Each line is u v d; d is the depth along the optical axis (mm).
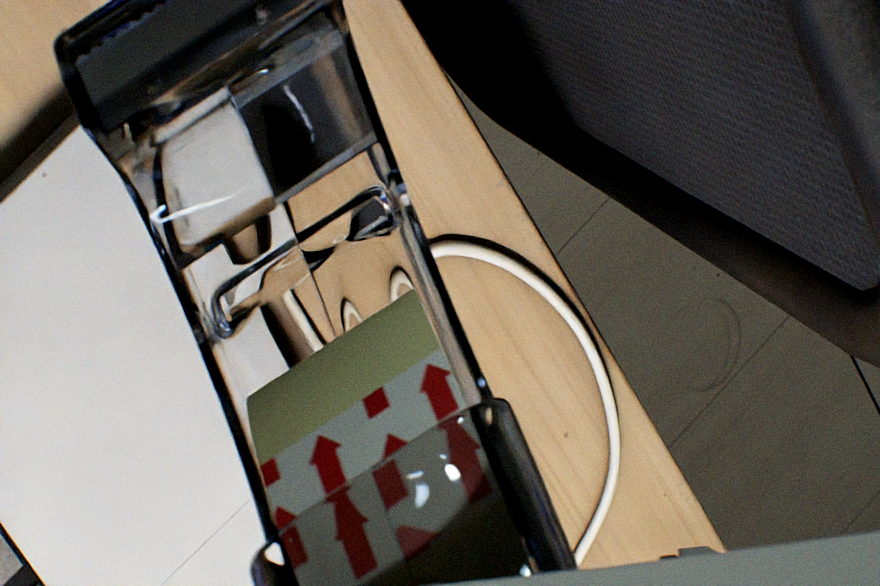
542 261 527
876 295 411
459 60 666
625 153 545
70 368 474
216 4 144
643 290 1376
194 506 496
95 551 491
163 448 489
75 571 491
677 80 463
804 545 92
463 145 510
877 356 422
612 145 553
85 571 492
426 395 148
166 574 499
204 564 502
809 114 394
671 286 1383
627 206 554
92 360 476
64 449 480
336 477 146
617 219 1353
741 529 1466
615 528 561
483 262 522
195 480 494
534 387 538
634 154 537
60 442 479
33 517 483
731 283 1399
